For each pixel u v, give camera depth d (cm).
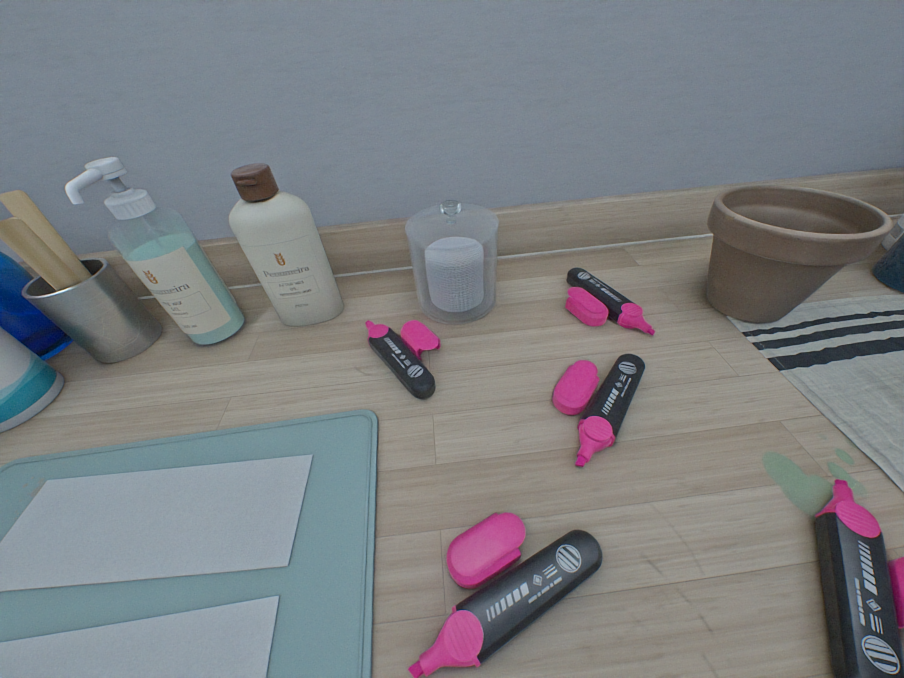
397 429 26.6
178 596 19.3
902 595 16.2
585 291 34.6
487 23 29.5
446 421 26.8
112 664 17.2
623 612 17.8
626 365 27.5
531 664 16.6
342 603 18.6
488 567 18.3
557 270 40.7
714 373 28.4
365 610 18.3
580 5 29.3
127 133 32.4
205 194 36.8
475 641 16.1
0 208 35.6
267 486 23.6
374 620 18.2
